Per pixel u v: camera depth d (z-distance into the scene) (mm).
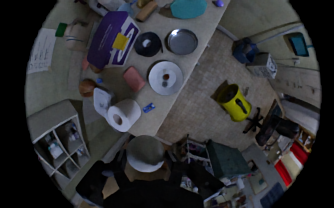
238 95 805
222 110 1254
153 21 250
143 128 364
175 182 51
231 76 1114
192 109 1292
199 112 1294
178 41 266
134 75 282
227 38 972
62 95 223
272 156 983
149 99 327
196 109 1286
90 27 164
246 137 1355
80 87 264
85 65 291
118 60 241
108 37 160
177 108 1308
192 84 1203
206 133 1380
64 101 240
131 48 276
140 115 348
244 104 822
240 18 490
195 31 250
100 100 317
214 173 766
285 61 351
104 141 782
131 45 264
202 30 246
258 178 510
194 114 1309
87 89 283
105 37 161
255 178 570
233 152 1198
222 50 1035
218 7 203
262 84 1057
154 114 340
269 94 1072
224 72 1113
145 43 265
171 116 1350
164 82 296
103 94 302
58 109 171
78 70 302
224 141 1405
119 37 170
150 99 326
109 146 774
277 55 437
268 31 320
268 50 536
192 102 1265
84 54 296
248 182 615
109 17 142
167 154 115
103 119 855
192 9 182
